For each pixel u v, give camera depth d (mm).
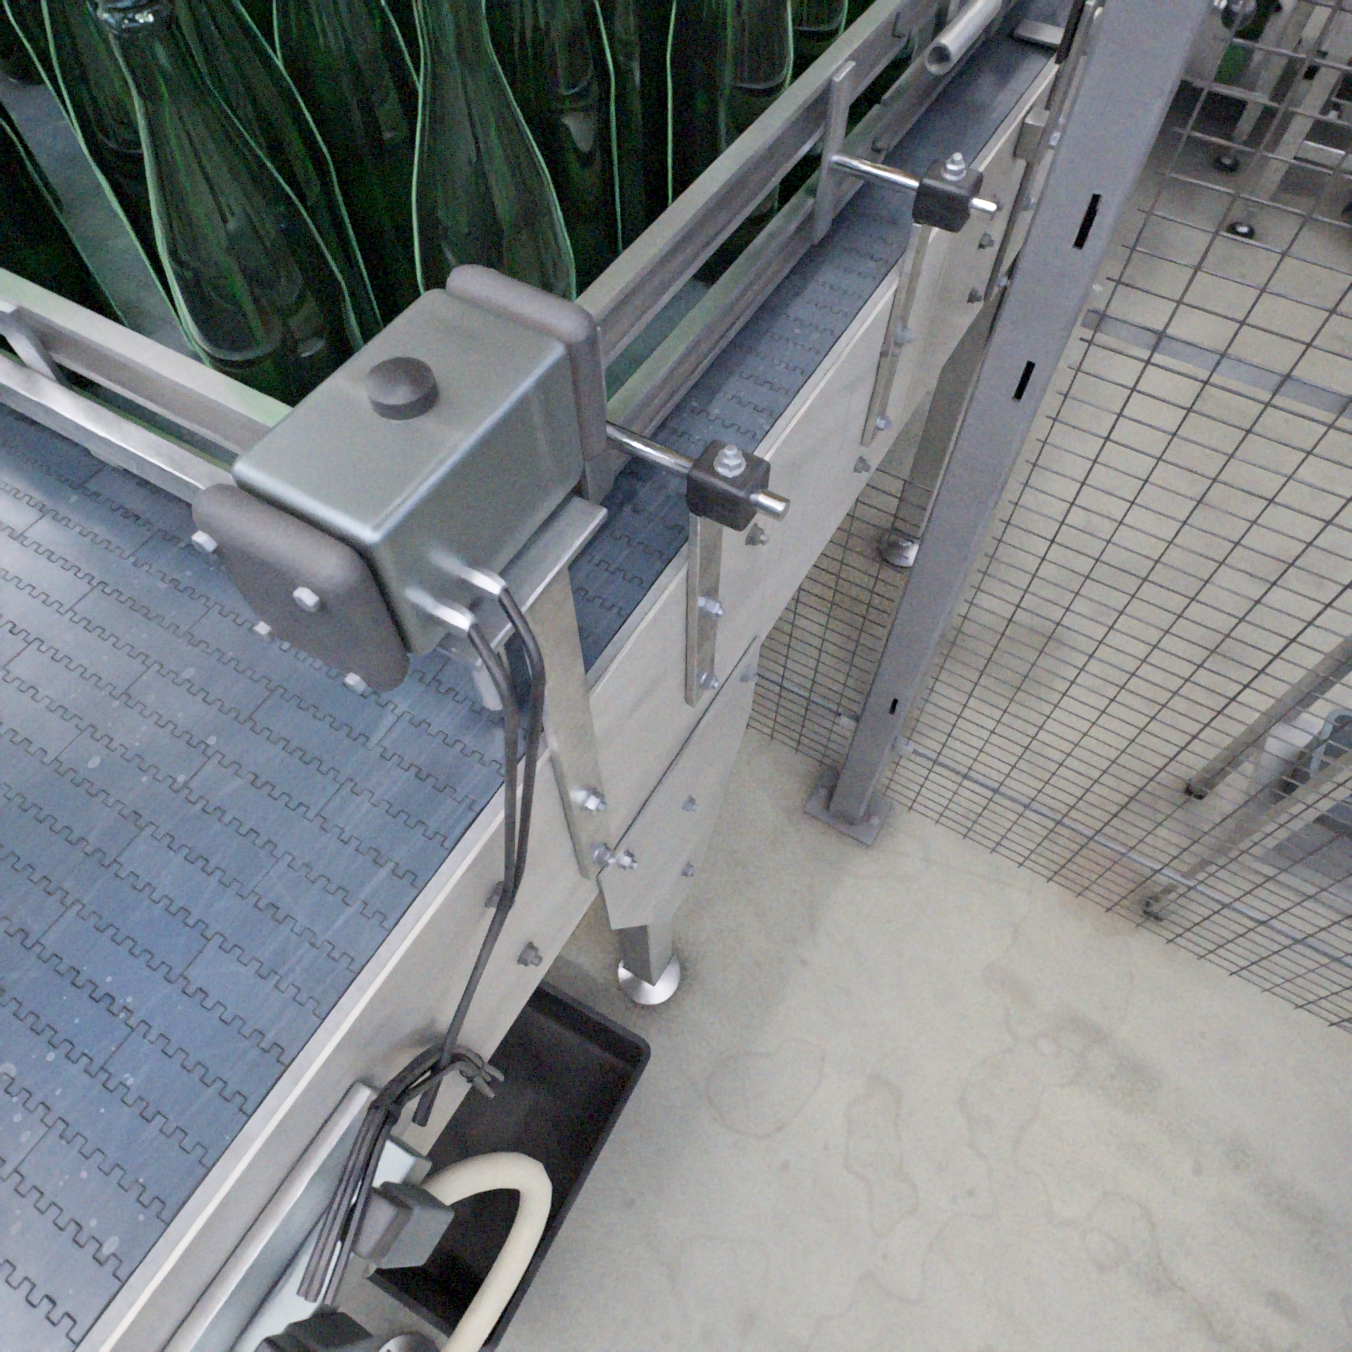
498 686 369
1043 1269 1381
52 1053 454
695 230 607
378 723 547
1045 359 823
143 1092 445
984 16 789
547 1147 1461
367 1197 444
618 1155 1459
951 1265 1384
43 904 492
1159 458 865
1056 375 2369
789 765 1806
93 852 507
